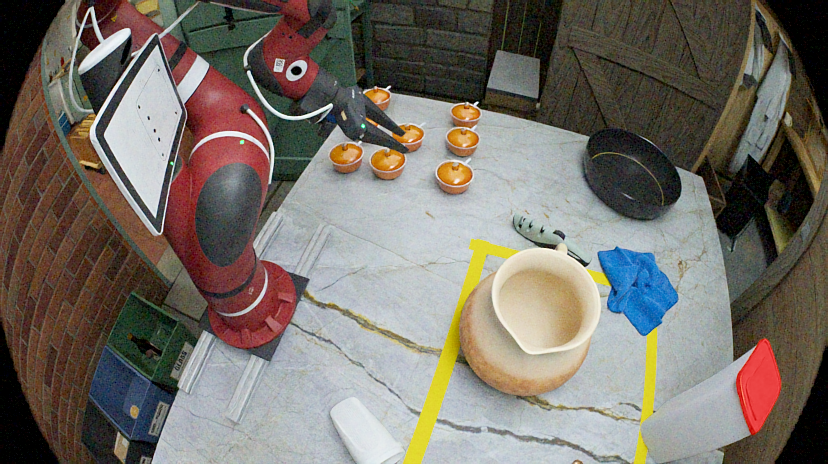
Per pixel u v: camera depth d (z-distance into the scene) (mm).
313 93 624
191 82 465
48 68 2318
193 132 515
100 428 998
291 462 574
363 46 2367
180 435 574
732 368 404
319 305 772
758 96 1377
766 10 731
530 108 1791
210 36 1260
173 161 412
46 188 735
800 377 343
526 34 2087
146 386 1291
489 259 844
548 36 2045
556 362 541
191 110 492
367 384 674
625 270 773
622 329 732
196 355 662
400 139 1013
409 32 2202
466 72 2339
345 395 660
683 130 1222
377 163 951
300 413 633
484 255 850
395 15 2123
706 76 971
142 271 1392
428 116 1162
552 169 1025
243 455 571
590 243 871
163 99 389
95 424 968
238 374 671
